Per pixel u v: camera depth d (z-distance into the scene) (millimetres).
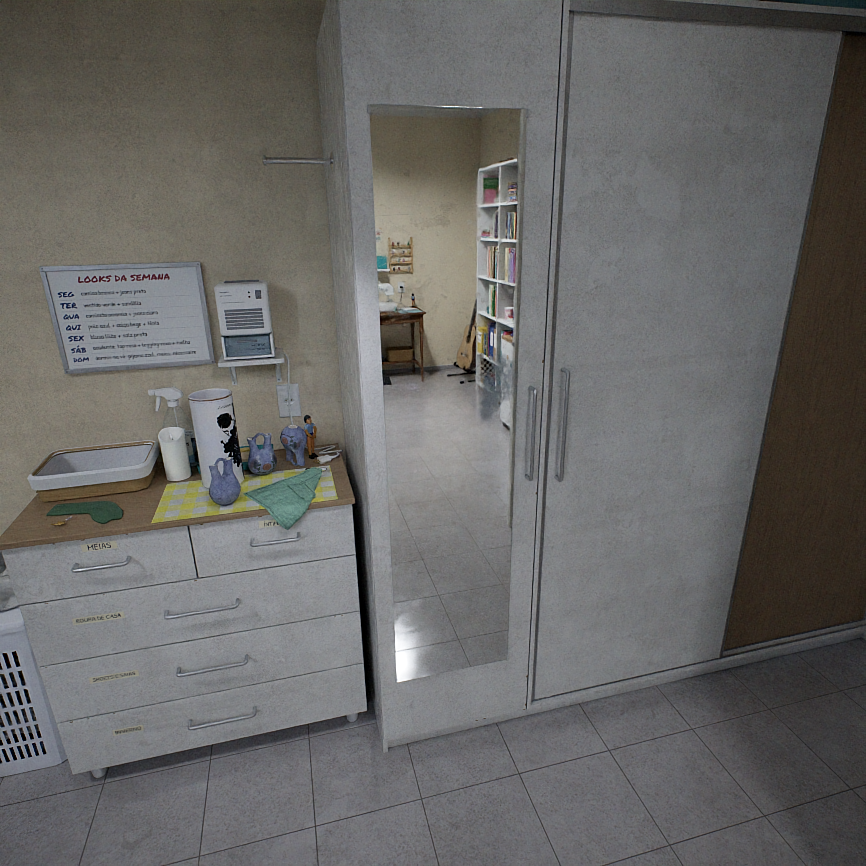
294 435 1810
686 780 1768
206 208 1739
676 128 1423
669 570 1918
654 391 1665
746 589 2088
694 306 1605
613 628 1941
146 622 1633
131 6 1537
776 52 1423
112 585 1571
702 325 1632
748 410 1777
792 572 2121
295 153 1751
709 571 1967
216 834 1636
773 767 1805
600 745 1891
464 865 1546
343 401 1962
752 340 1693
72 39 1529
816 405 1880
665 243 1518
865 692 2082
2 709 1725
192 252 1769
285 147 1738
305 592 1732
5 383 1758
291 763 1847
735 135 1468
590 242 1465
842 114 1558
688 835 1611
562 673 1951
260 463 1774
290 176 1768
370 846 1597
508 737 1926
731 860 1547
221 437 1678
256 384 1951
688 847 1580
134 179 1668
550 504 1705
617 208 1453
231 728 1828
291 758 1864
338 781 1784
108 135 1618
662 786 1751
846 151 1598
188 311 1811
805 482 1984
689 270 1563
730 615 2113
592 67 1325
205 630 1689
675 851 1571
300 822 1664
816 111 1503
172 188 1699
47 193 1626
